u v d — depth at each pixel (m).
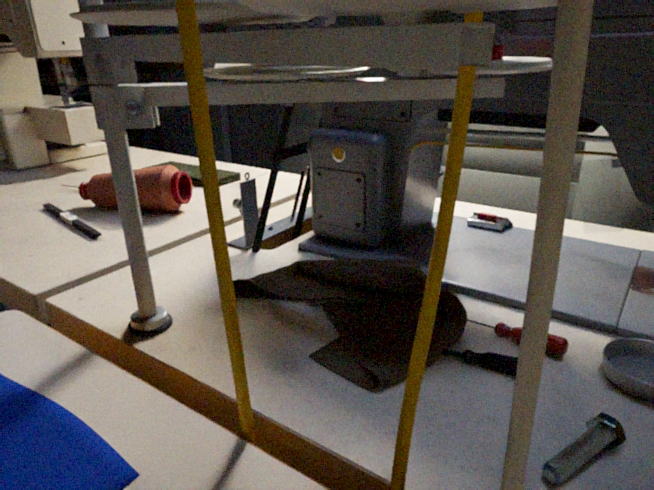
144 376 0.415
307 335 0.420
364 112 0.545
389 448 0.303
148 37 0.280
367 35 0.179
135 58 0.297
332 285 0.491
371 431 0.316
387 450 0.301
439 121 0.568
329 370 0.375
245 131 2.307
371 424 0.322
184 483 0.264
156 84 0.360
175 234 0.647
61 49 0.900
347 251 0.564
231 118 2.334
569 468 0.275
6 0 0.870
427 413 0.330
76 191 0.845
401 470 0.264
